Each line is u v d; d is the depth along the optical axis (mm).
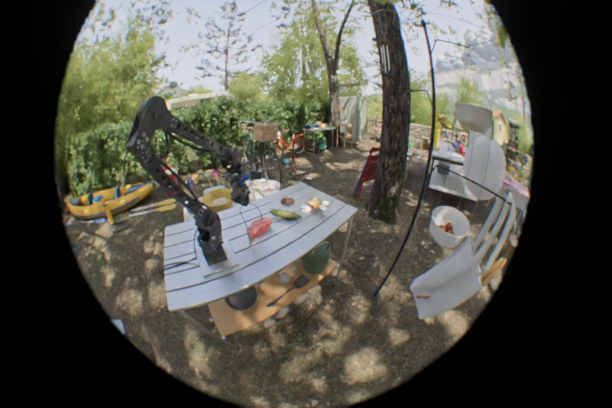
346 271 1090
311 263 799
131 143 191
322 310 755
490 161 267
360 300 773
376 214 1719
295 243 584
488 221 159
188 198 367
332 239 1521
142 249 933
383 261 1091
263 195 1179
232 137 3950
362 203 2136
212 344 365
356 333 501
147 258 860
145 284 556
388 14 1149
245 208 832
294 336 554
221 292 332
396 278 856
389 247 1233
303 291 711
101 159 1433
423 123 5741
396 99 1391
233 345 378
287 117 4969
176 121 323
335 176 3172
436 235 442
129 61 2791
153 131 235
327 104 6611
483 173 313
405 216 1643
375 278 938
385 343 323
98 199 947
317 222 711
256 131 2543
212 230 431
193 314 555
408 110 1387
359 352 335
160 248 1087
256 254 520
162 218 1605
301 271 866
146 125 214
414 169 3121
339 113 5523
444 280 263
